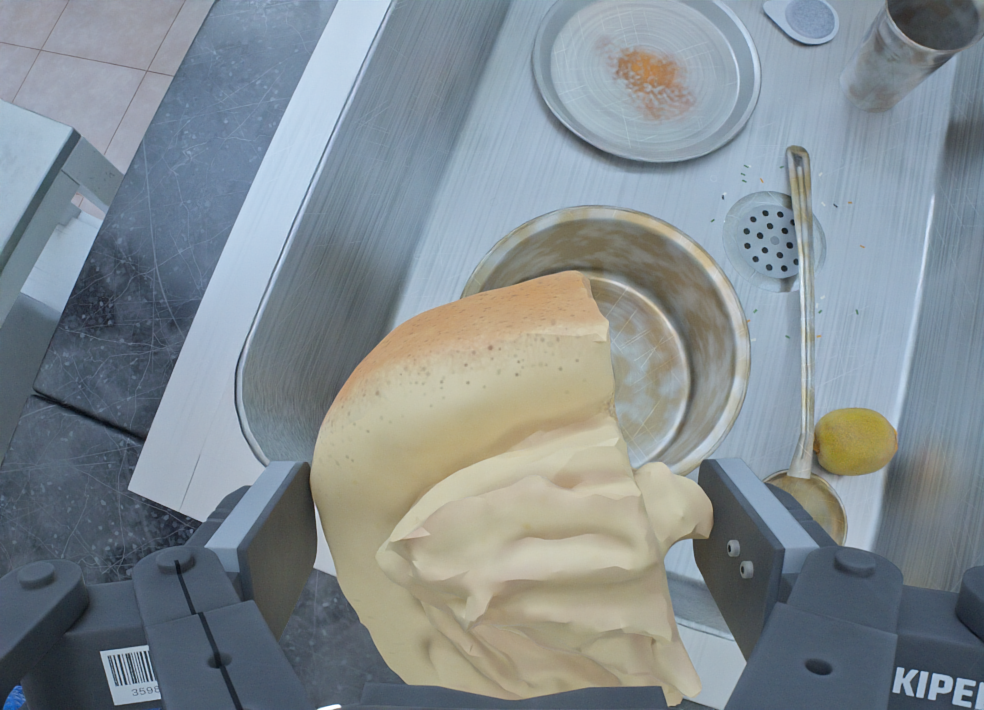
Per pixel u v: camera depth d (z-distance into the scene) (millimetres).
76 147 607
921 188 503
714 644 269
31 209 587
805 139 523
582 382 110
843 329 487
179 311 329
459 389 112
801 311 469
